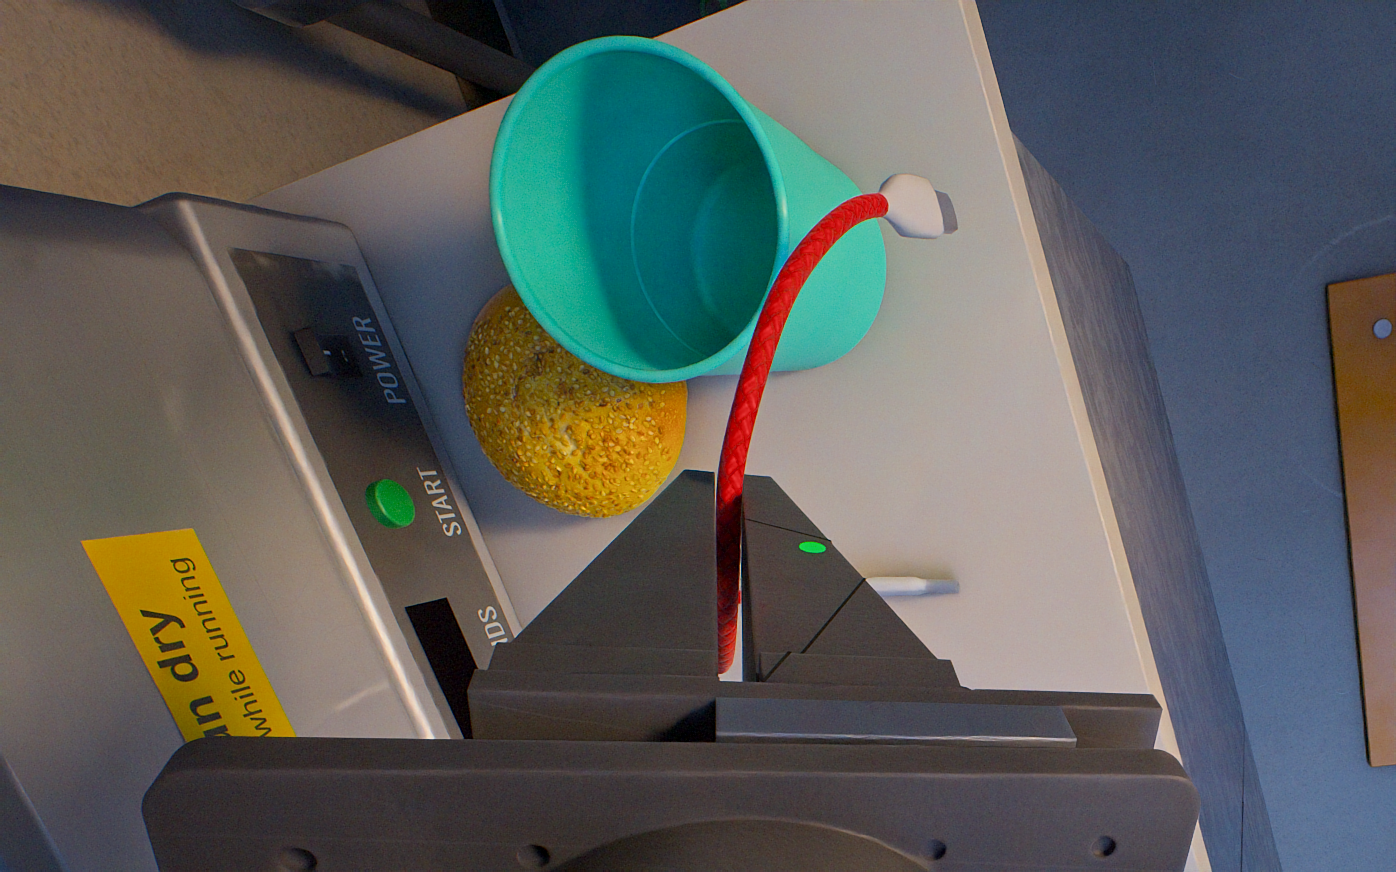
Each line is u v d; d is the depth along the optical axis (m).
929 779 0.123
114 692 0.267
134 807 0.266
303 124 0.908
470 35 1.146
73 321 0.277
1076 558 0.390
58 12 0.728
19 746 0.245
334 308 0.359
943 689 0.140
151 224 0.308
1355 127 1.122
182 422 0.300
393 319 0.392
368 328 0.371
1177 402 1.222
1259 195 1.151
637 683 0.128
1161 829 0.135
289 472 0.329
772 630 0.159
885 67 0.350
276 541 0.319
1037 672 0.404
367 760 0.107
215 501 0.304
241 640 0.302
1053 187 0.661
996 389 0.376
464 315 0.389
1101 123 1.147
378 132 0.990
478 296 0.386
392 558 0.359
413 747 0.110
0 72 0.683
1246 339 1.195
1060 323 0.391
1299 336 1.188
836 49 0.350
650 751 0.117
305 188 0.382
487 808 0.111
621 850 0.115
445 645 0.372
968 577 0.397
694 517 0.186
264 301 0.333
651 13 1.038
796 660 0.147
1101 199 1.169
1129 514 0.661
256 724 0.300
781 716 0.127
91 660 0.264
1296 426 1.216
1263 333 1.191
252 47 0.875
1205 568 1.161
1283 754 1.331
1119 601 0.393
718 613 0.215
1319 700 1.306
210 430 0.307
